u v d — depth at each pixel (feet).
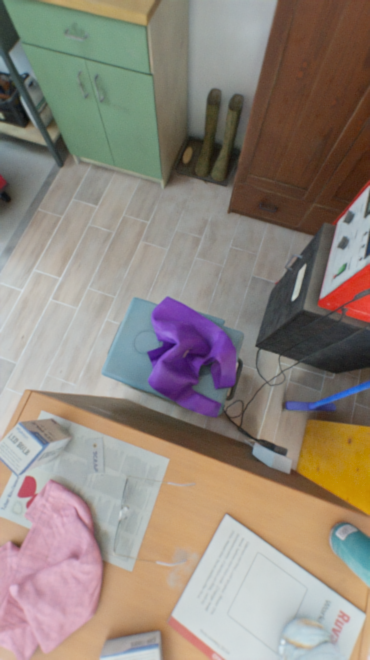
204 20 4.394
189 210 5.857
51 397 1.860
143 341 2.768
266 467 2.278
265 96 3.512
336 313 2.921
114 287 5.389
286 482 1.851
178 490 1.670
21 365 4.986
